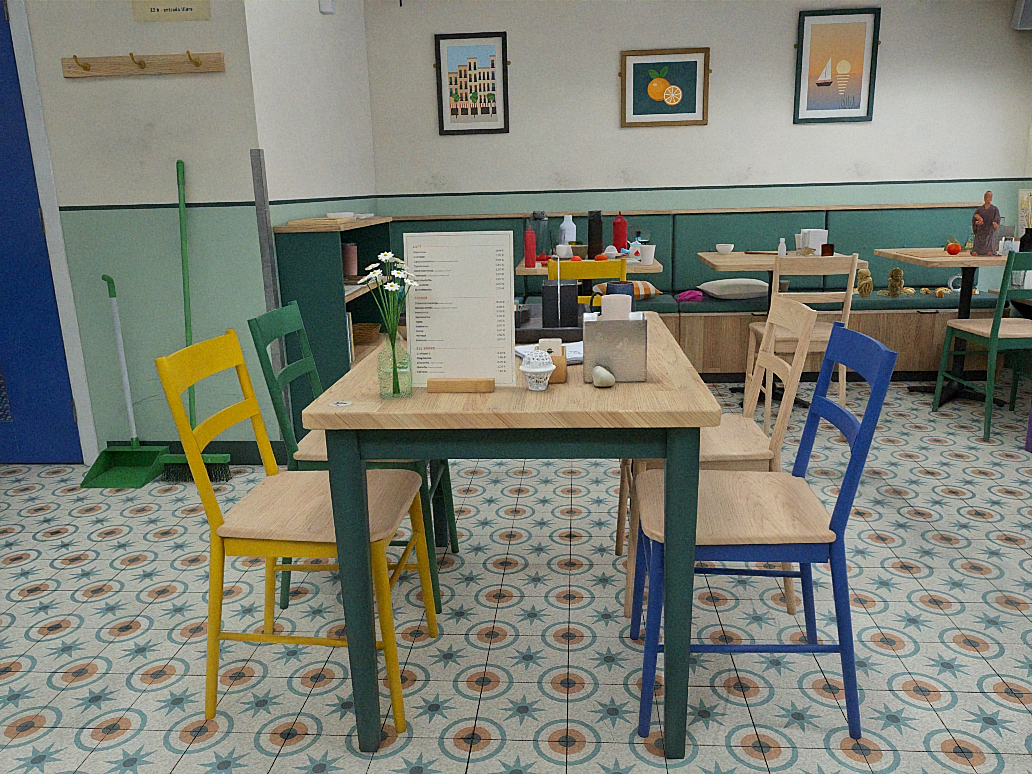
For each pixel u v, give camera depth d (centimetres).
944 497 285.9
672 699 156.2
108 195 315.9
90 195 316.4
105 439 342.2
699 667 190.0
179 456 317.5
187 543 265.2
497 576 237.0
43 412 341.3
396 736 168.9
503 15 455.4
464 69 463.4
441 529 255.4
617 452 145.6
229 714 177.5
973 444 341.0
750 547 157.6
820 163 462.4
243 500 178.9
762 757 159.9
